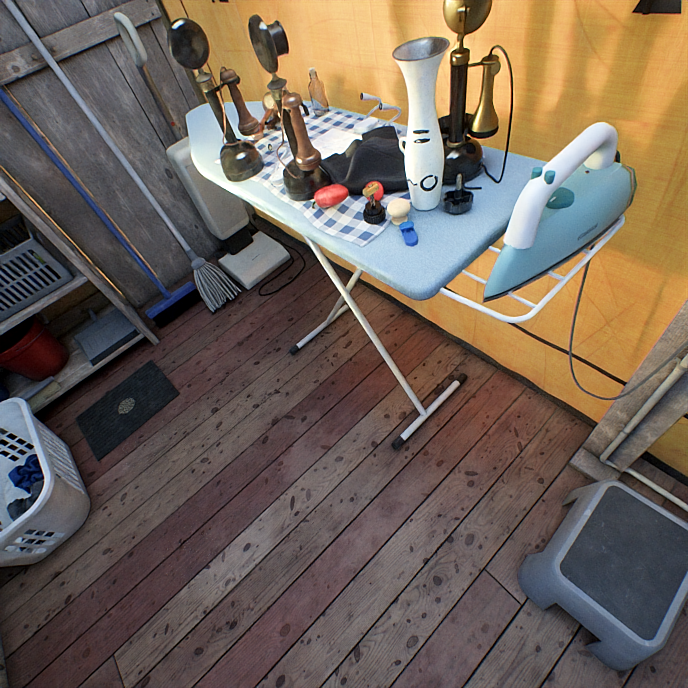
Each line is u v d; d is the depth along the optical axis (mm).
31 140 1478
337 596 1113
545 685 913
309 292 1897
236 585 1181
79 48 1420
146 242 1952
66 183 1616
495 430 1301
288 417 1497
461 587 1060
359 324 1707
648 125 633
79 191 1544
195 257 1798
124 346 1789
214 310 1962
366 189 622
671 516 878
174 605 1180
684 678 875
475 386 1414
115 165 1697
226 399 1609
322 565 1163
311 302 1853
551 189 460
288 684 1012
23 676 1148
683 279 745
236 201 1876
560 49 657
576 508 970
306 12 1024
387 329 1658
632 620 787
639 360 941
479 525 1142
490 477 1215
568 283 948
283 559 1195
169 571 1243
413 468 1281
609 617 797
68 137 1545
